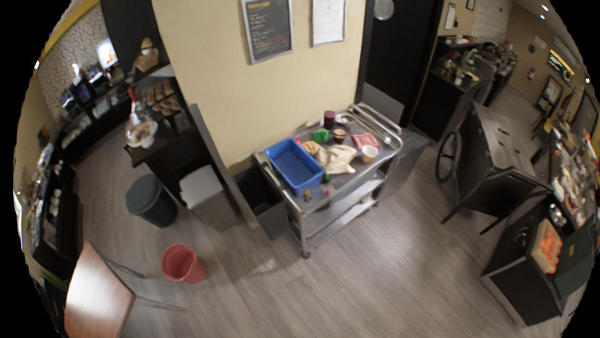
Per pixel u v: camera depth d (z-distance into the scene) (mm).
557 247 786
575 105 2187
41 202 979
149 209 1550
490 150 1252
